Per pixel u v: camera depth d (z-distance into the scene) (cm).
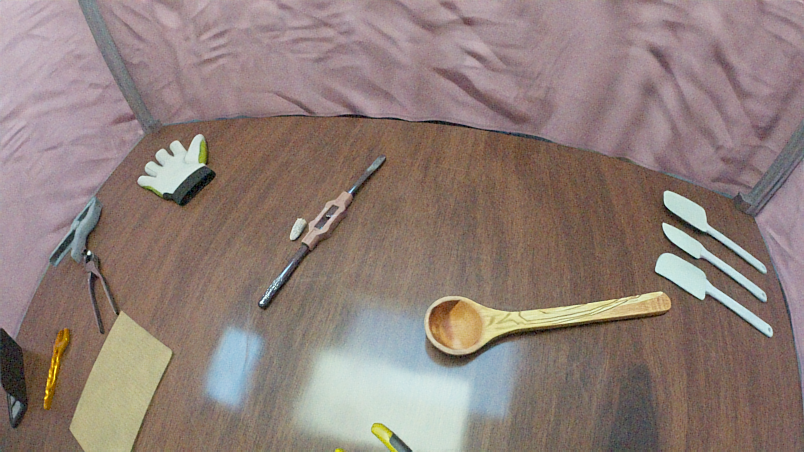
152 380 28.3
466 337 30.7
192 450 24.9
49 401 24.2
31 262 34.5
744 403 24.1
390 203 41.7
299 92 51.0
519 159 46.1
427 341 31.7
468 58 40.7
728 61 25.2
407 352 31.1
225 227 40.8
